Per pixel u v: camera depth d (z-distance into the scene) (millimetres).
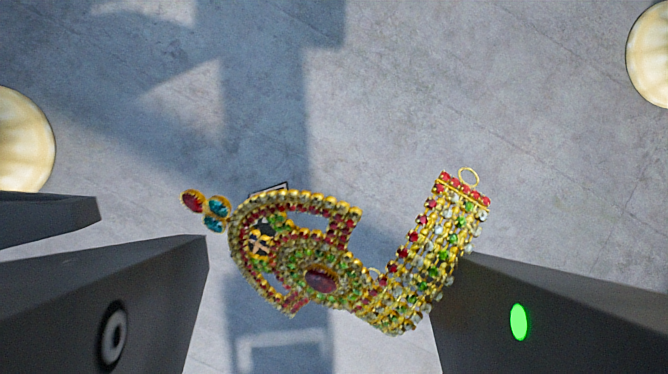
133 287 57
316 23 312
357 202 324
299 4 309
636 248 351
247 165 314
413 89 322
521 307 60
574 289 56
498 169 334
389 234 329
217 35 305
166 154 308
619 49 337
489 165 333
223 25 305
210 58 306
